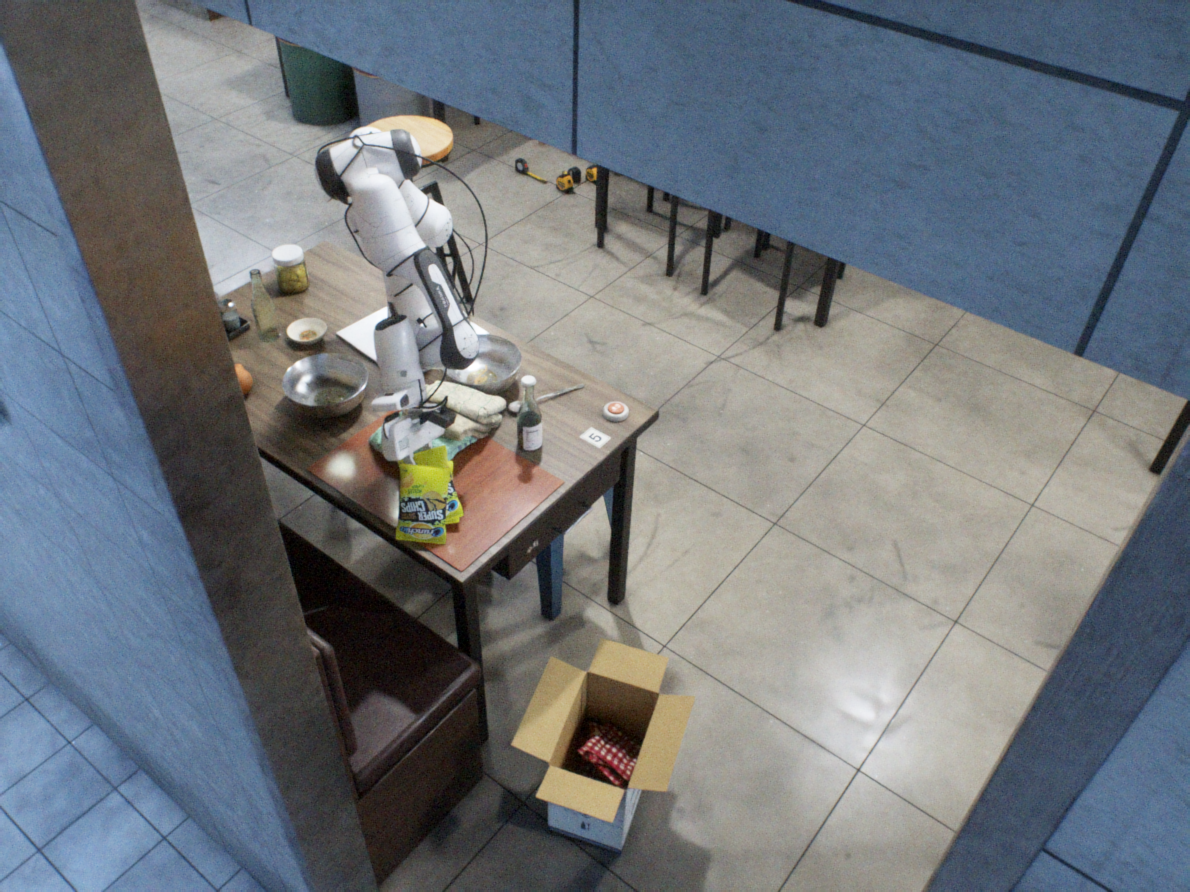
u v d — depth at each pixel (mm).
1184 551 407
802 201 435
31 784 2499
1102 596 444
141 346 1073
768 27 402
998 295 402
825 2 382
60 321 1118
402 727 2130
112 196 971
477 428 2325
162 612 1534
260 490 1317
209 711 1695
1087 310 382
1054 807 534
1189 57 318
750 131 433
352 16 552
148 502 1275
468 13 498
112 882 2330
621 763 2415
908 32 369
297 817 1759
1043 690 496
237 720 1603
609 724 2515
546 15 468
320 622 2321
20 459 1581
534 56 486
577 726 2486
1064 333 393
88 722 2627
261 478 1309
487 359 2570
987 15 349
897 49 374
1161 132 334
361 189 2012
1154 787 487
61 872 2344
